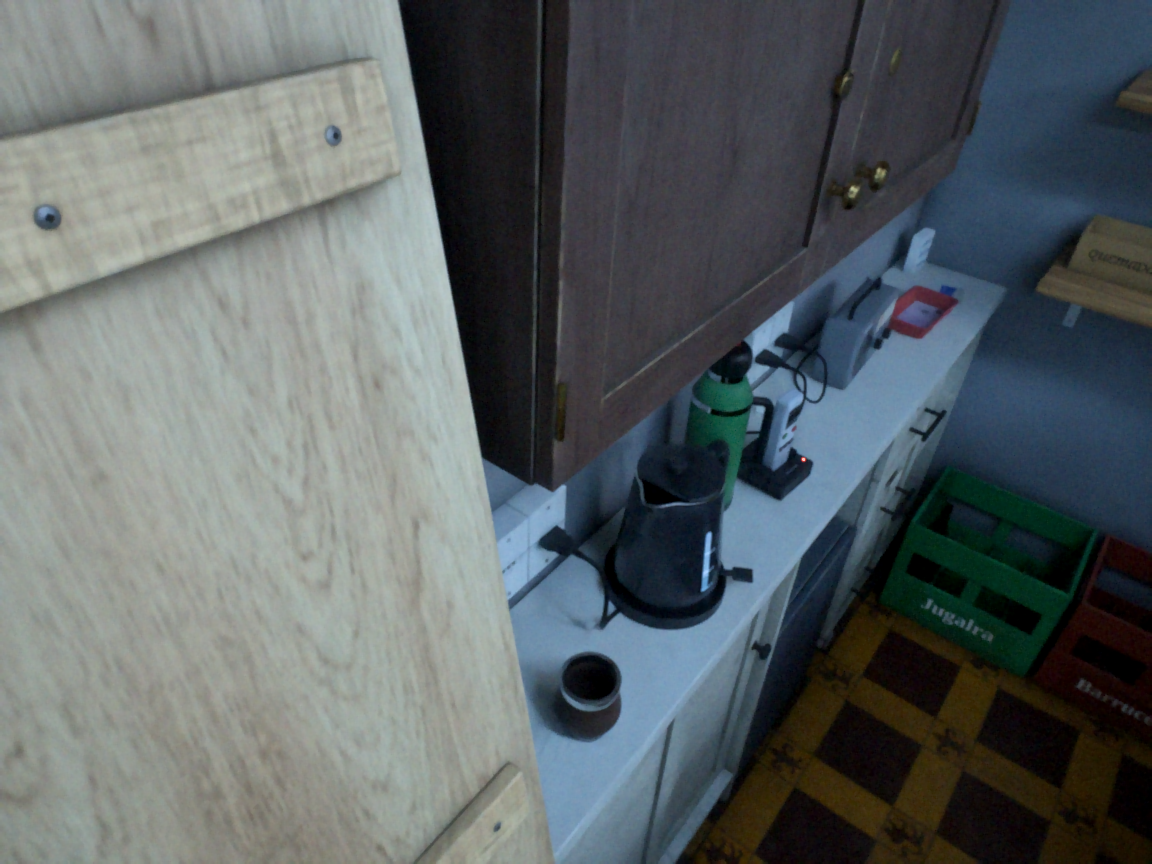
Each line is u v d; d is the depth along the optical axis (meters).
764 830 1.849
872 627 2.323
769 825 1.859
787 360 1.732
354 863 0.564
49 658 0.363
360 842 0.563
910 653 2.257
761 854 1.807
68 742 0.380
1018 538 2.400
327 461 0.455
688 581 1.121
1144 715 2.036
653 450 1.121
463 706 0.616
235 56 0.358
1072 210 1.928
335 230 0.421
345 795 0.538
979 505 2.387
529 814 0.738
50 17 0.301
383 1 0.408
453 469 0.538
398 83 0.427
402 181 0.446
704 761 1.664
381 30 0.411
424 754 0.594
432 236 0.472
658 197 0.611
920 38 0.932
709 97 0.610
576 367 0.601
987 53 1.159
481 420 0.662
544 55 0.468
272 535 0.439
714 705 1.514
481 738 0.646
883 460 1.753
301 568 0.460
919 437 2.000
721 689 1.506
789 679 1.960
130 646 0.391
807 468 1.401
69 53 0.309
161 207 0.333
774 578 1.242
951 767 1.993
